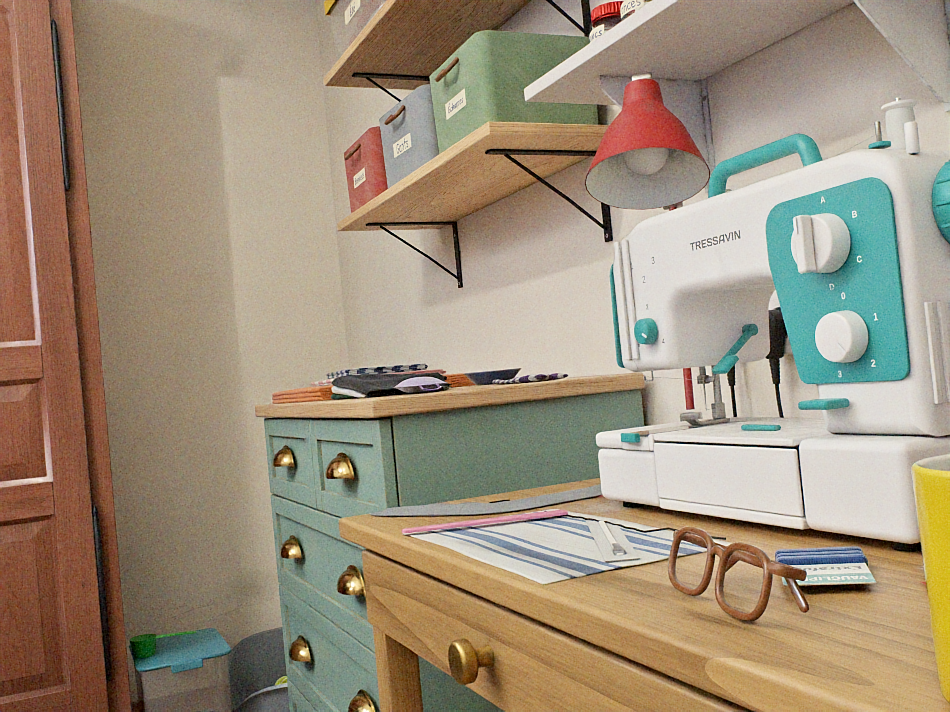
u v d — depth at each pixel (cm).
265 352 285.0
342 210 289.4
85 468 207.6
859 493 65.8
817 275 70.6
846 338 66.4
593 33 131.2
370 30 180.6
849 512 66.8
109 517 211.2
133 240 271.1
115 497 264.9
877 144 68.0
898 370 64.5
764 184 75.6
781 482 72.8
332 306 294.7
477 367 207.6
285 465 177.2
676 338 88.7
